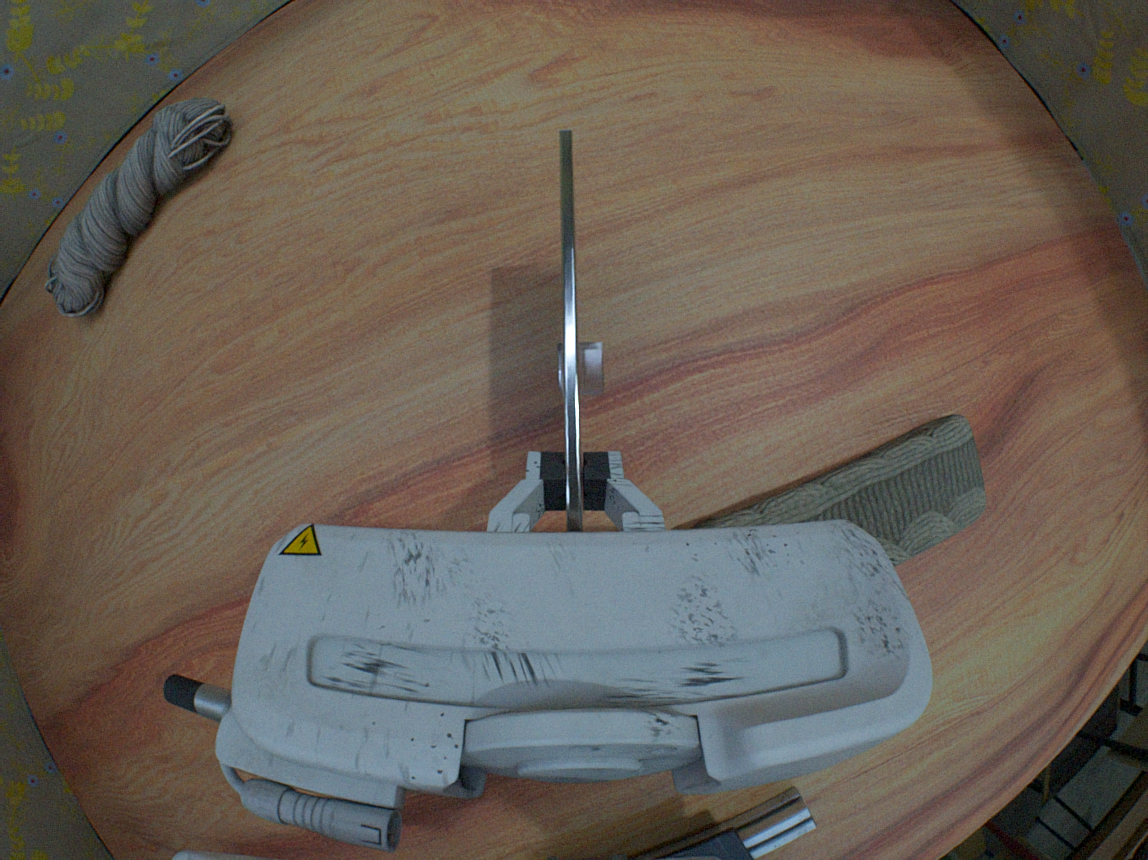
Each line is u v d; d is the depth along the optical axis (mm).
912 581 273
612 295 303
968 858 571
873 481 250
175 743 296
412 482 301
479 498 297
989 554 269
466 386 304
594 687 96
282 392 313
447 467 300
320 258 320
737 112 310
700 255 301
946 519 243
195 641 302
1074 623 252
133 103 342
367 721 84
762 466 288
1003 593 265
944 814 247
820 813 260
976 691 258
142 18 246
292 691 87
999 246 287
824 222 298
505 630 105
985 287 286
